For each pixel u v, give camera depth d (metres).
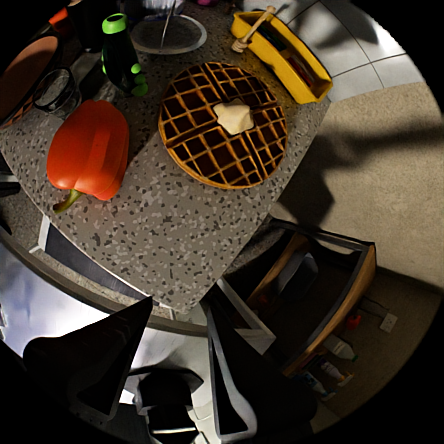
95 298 0.202
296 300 0.937
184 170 0.176
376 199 0.365
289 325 0.905
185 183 0.184
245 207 0.213
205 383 0.274
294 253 0.982
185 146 0.163
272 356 0.752
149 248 0.178
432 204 0.148
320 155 0.450
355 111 0.237
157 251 0.182
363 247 0.547
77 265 0.637
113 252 0.164
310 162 0.514
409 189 0.219
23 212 0.640
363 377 0.235
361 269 0.491
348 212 0.542
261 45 0.164
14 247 0.132
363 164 0.330
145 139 0.164
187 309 0.203
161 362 0.225
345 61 0.153
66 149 0.079
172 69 0.159
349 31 0.085
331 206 0.612
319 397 0.322
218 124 0.178
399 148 0.190
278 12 0.139
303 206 0.805
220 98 0.168
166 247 0.185
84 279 0.862
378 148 0.250
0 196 0.399
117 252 0.166
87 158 0.091
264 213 0.224
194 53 0.164
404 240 0.321
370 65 0.115
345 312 0.476
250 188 0.212
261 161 0.194
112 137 0.099
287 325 0.916
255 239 1.262
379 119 0.195
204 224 0.197
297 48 0.193
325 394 0.286
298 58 0.213
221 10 0.158
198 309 0.972
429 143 0.095
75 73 0.113
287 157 0.229
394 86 0.104
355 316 0.477
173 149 0.162
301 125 0.235
